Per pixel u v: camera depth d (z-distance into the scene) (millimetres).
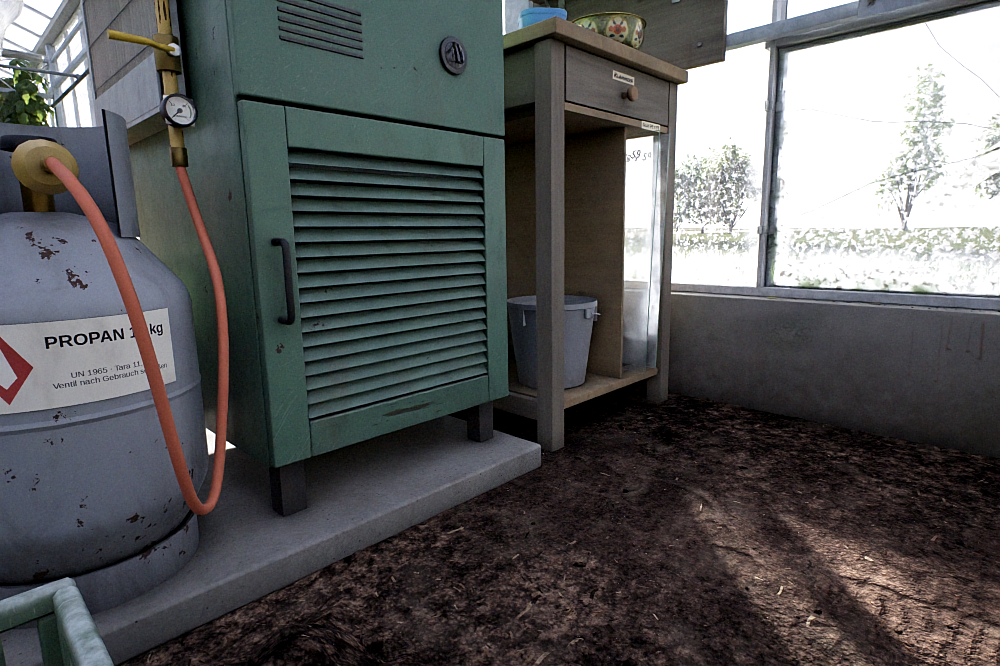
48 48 7044
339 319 878
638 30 1318
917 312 1220
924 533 874
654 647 647
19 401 570
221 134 788
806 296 1420
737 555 826
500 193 1089
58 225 623
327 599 745
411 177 951
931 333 1208
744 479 1076
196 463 735
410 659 621
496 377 1135
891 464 1135
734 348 1510
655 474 1105
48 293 579
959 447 1201
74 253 615
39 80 6775
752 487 1042
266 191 768
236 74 729
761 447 1230
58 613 309
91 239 638
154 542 704
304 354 841
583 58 1165
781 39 1379
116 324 617
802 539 865
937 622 680
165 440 616
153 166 1018
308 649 546
